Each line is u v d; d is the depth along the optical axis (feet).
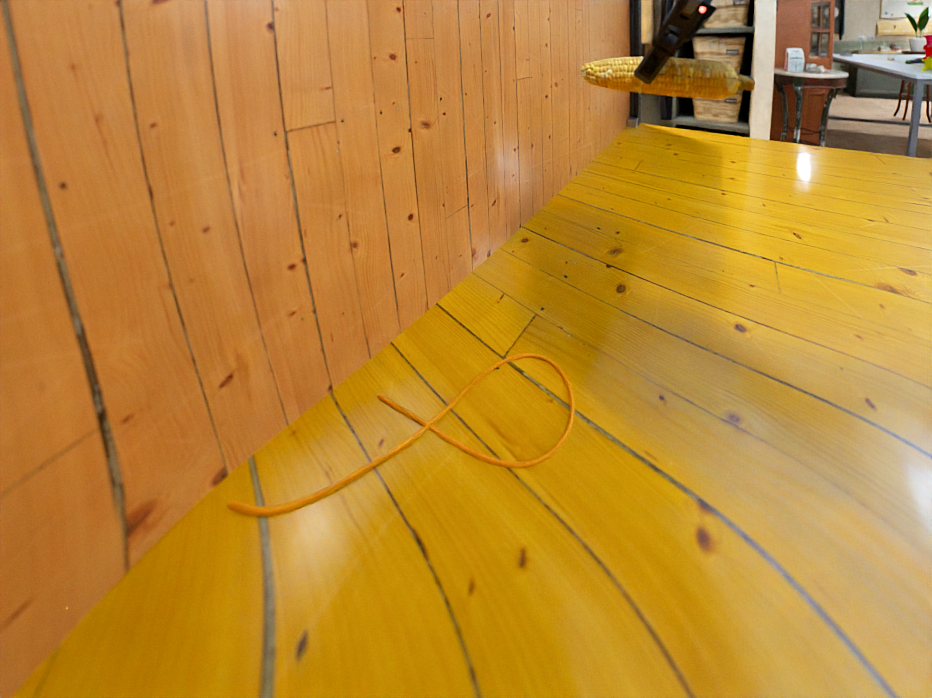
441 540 0.579
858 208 1.746
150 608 0.520
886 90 13.312
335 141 0.951
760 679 0.446
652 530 0.578
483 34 1.535
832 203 1.843
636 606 0.491
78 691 0.482
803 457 0.667
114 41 0.550
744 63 7.660
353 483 0.675
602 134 3.096
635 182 2.393
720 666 0.450
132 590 0.537
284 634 0.485
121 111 0.560
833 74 5.550
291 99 0.845
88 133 0.519
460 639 0.471
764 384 0.863
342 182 0.970
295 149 0.854
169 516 0.591
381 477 0.691
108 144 0.543
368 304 1.039
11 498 0.458
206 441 0.642
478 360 1.041
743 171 2.442
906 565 0.530
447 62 1.342
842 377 0.838
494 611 0.492
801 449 0.683
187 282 0.641
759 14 5.737
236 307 0.720
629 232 1.769
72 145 0.501
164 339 0.597
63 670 0.496
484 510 0.629
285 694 0.450
